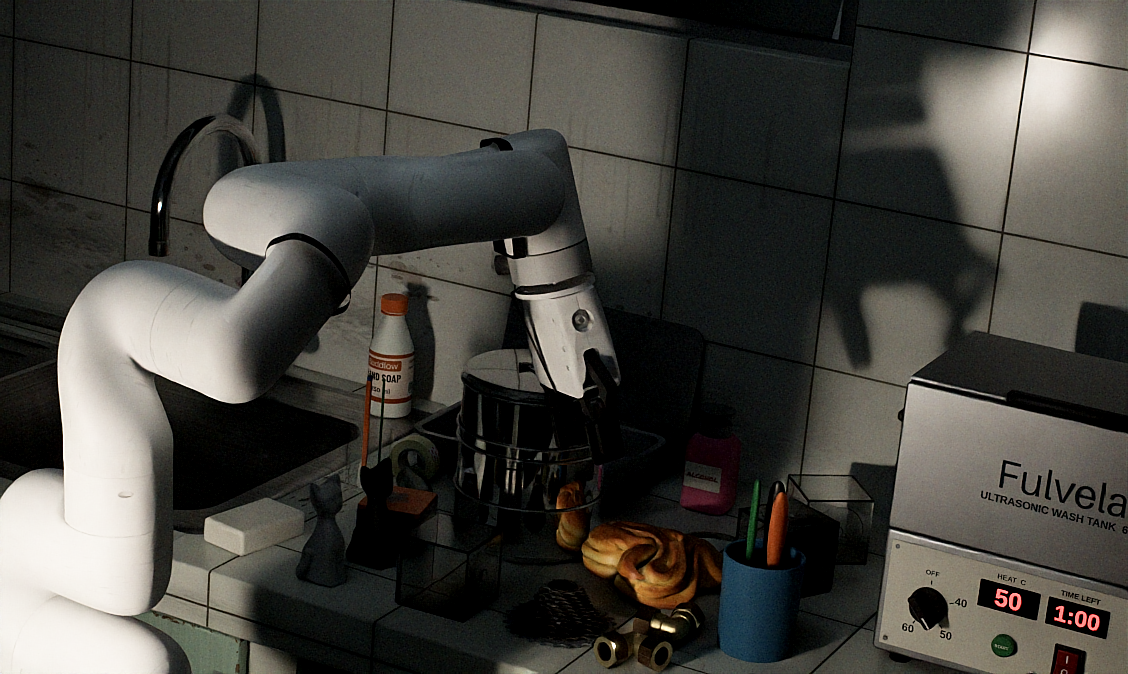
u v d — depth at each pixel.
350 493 2.586
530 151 1.981
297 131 2.923
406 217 1.906
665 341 2.738
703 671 2.219
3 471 2.546
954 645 2.231
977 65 2.491
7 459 2.881
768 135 2.623
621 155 2.716
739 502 2.666
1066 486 2.143
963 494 2.193
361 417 2.827
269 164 1.836
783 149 2.619
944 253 2.557
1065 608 2.166
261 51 2.921
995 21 2.470
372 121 2.867
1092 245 2.476
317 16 2.870
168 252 2.700
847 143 2.581
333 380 2.961
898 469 2.218
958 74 2.503
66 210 3.129
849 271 2.615
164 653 1.820
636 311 2.754
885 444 2.642
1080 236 2.480
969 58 2.493
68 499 1.777
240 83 2.948
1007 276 2.529
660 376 2.740
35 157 3.134
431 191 1.908
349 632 2.278
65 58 3.071
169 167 2.678
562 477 2.409
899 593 2.246
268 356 1.737
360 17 2.841
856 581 2.469
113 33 3.024
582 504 2.436
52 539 1.792
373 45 2.842
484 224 1.929
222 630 2.355
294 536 2.443
